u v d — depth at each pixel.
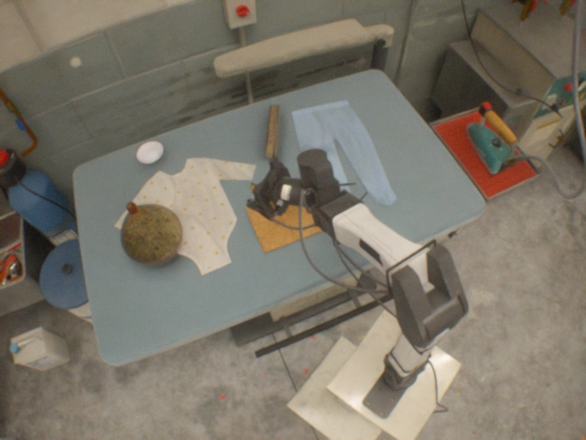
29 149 1.132
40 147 1.235
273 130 1.142
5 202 1.326
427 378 0.824
